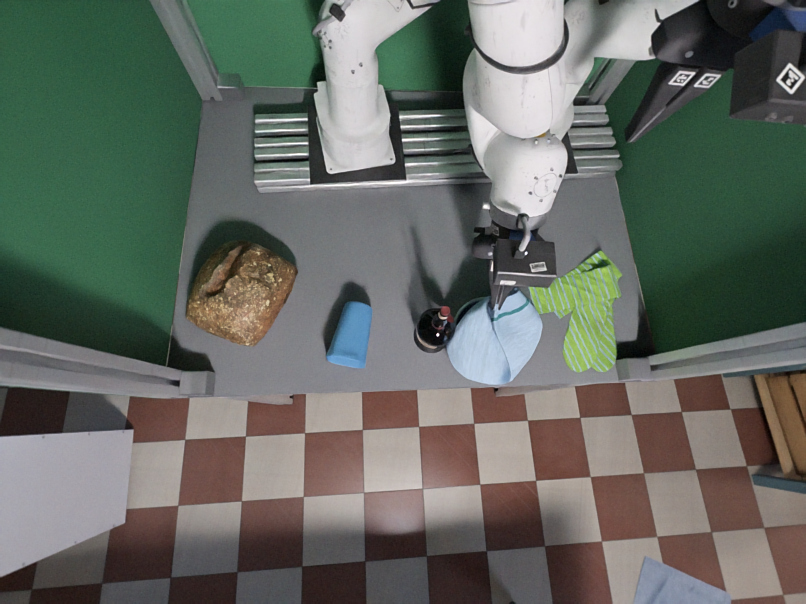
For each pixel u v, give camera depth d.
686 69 0.357
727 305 0.586
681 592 1.351
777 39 0.257
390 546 1.334
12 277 0.381
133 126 0.582
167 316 0.672
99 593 1.238
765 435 1.538
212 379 0.654
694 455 1.496
